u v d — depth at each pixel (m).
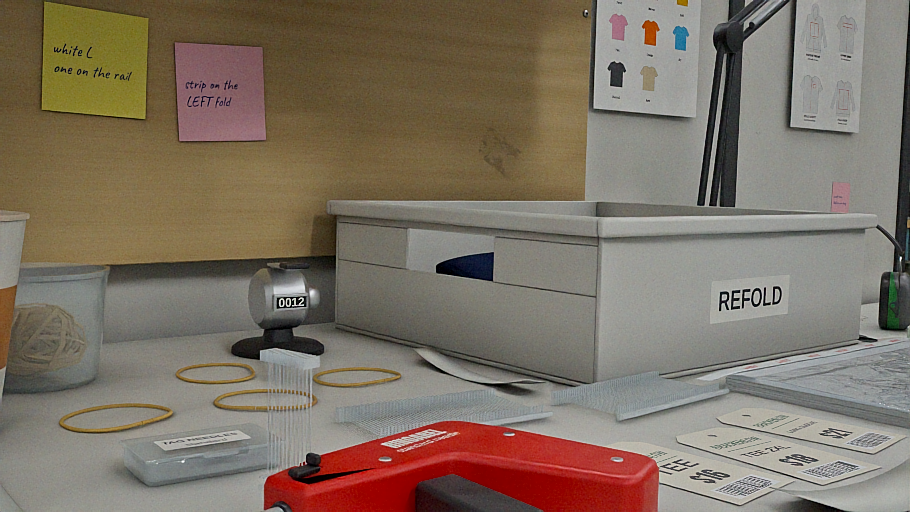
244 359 0.690
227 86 0.781
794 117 1.999
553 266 0.634
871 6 2.191
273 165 0.815
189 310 0.801
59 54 0.695
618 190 1.682
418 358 0.709
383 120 0.884
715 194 1.068
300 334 0.801
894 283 1.823
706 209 0.929
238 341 0.721
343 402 0.568
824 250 0.772
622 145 1.680
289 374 0.642
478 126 0.958
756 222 0.695
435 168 0.927
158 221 0.754
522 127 0.996
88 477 0.420
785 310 0.741
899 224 2.340
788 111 2.006
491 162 0.972
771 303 0.728
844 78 2.115
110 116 0.724
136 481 0.416
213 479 0.421
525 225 0.643
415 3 0.897
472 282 0.696
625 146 1.685
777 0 1.097
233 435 0.446
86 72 0.709
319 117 0.840
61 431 0.491
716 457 0.473
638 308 0.628
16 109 0.681
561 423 0.531
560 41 1.022
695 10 1.761
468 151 0.952
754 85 1.921
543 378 0.645
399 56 0.890
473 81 0.949
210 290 0.812
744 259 0.701
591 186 1.637
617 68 1.637
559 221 0.619
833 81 2.087
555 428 0.520
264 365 0.670
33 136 0.690
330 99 0.846
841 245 0.789
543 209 0.984
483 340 0.689
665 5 1.706
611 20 1.619
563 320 0.629
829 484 0.435
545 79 1.012
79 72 0.705
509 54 0.977
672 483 0.429
